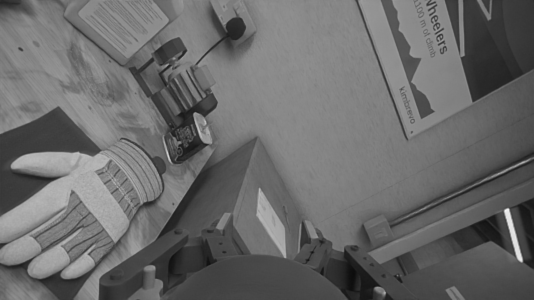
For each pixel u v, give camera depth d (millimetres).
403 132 873
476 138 859
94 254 360
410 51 782
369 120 869
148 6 536
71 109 446
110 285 97
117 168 445
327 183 959
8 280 288
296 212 974
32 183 347
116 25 545
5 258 281
